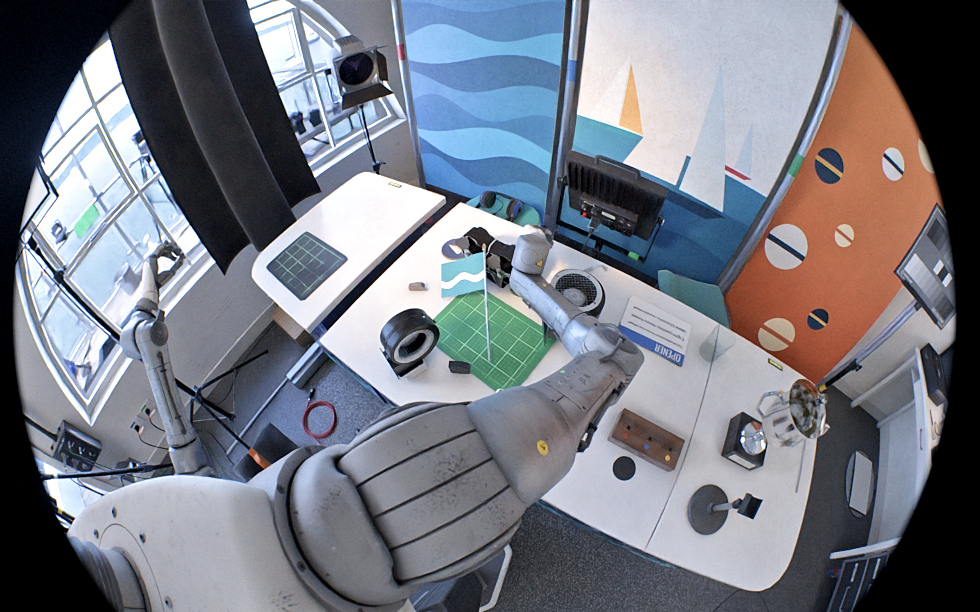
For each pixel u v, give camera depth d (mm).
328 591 128
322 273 1027
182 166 915
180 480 123
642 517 602
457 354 849
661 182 1265
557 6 915
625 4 777
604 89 1107
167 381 430
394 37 1548
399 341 695
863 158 599
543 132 1433
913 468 591
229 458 1349
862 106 478
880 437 1089
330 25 1240
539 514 1254
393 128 2002
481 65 1310
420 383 809
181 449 428
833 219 851
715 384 768
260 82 1013
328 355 1602
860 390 1244
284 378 1631
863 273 830
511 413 226
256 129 1152
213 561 99
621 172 929
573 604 1008
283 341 1766
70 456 580
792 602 728
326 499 152
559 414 253
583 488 653
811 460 592
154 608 66
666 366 809
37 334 449
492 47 1207
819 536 904
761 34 552
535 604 1022
